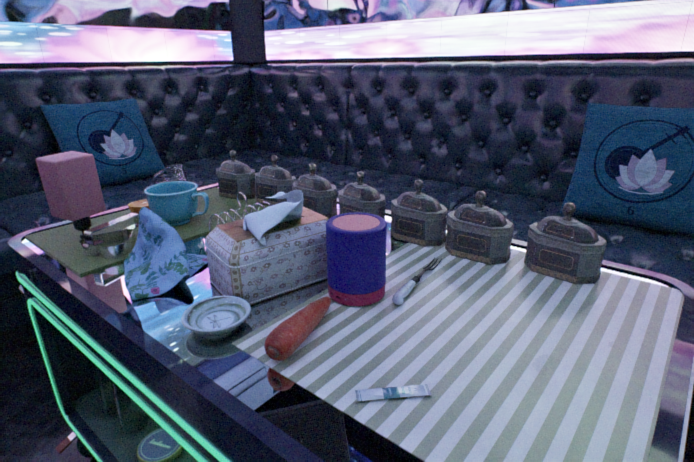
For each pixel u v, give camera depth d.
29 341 1.634
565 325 0.631
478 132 1.955
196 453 0.565
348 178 2.146
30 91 1.965
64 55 2.170
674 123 1.418
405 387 0.509
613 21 1.673
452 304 0.690
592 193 1.519
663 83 1.505
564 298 0.702
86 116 2.046
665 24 1.579
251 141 2.939
